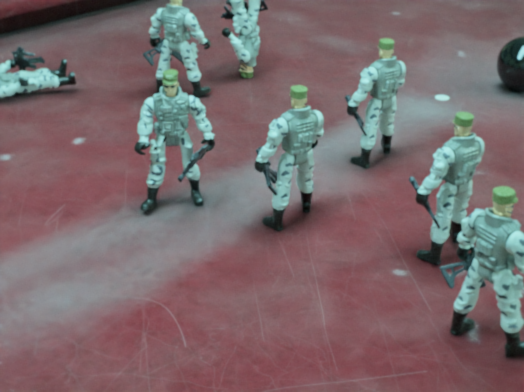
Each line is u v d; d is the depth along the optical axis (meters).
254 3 0.888
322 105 0.855
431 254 0.617
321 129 0.644
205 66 0.937
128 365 0.519
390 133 0.754
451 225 0.639
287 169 0.636
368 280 0.600
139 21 1.060
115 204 0.681
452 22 1.083
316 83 0.903
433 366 0.524
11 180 0.711
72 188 0.701
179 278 0.597
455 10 1.125
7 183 0.706
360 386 0.507
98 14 1.079
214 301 0.575
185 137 0.662
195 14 1.088
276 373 0.516
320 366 0.522
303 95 0.618
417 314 0.568
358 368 0.521
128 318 0.558
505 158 0.765
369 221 0.668
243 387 0.505
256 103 0.855
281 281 0.597
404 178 0.729
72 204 0.680
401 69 0.724
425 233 0.654
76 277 0.595
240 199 0.692
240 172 0.731
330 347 0.537
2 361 0.519
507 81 0.879
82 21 1.055
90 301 0.572
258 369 0.518
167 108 0.644
